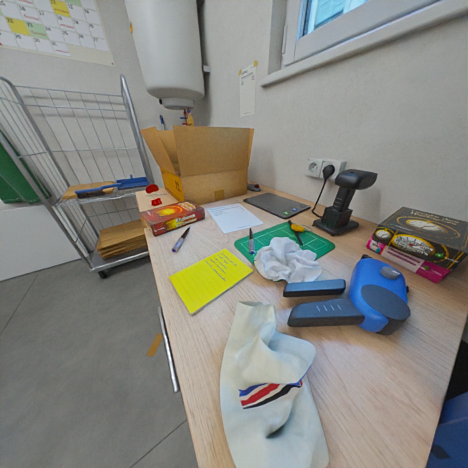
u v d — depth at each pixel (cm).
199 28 106.6
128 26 123.5
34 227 138.7
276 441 12.2
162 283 31.9
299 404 16.1
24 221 134.4
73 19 109.5
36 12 101.5
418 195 43.9
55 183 138.4
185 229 50.5
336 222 46.7
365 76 46.0
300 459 11.9
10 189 122.5
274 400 16.3
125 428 68.2
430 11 33.3
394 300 23.7
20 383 80.9
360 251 40.5
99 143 142.5
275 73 66.8
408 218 37.0
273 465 11.3
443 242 28.6
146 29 86.0
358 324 23.5
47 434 67.0
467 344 39.4
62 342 97.0
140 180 152.5
